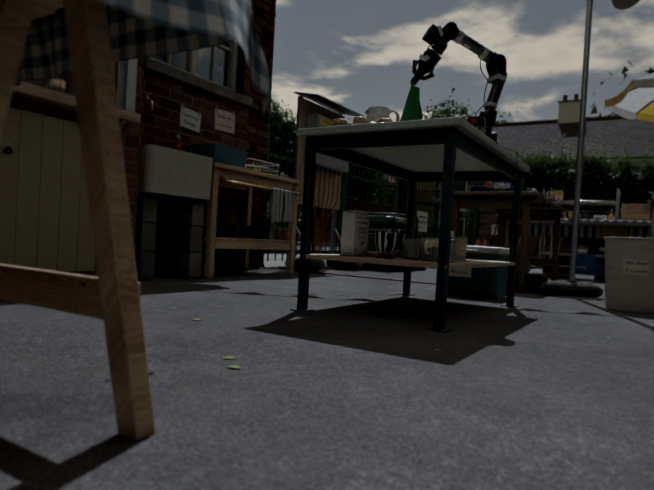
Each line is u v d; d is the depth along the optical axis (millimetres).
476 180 2959
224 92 4324
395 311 2383
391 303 2689
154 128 3808
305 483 664
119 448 737
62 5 979
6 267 920
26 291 886
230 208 4538
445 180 1903
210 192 3499
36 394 949
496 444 832
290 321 1935
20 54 597
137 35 937
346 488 656
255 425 857
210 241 3568
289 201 4169
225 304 2300
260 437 807
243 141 4627
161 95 3844
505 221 5853
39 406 888
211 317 1925
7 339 1378
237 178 3778
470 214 10505
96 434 782
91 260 2732
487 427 908
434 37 2385
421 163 2785
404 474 705
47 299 854
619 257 2943
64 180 2582
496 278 3172
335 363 1317
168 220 3557
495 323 2177
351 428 867
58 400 924
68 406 896
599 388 1214
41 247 2505
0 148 2322
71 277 820
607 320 2482
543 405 1056
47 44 1092
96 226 726
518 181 2832
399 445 806
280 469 700
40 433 774
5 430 777
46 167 2502
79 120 705
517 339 1818
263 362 1286
